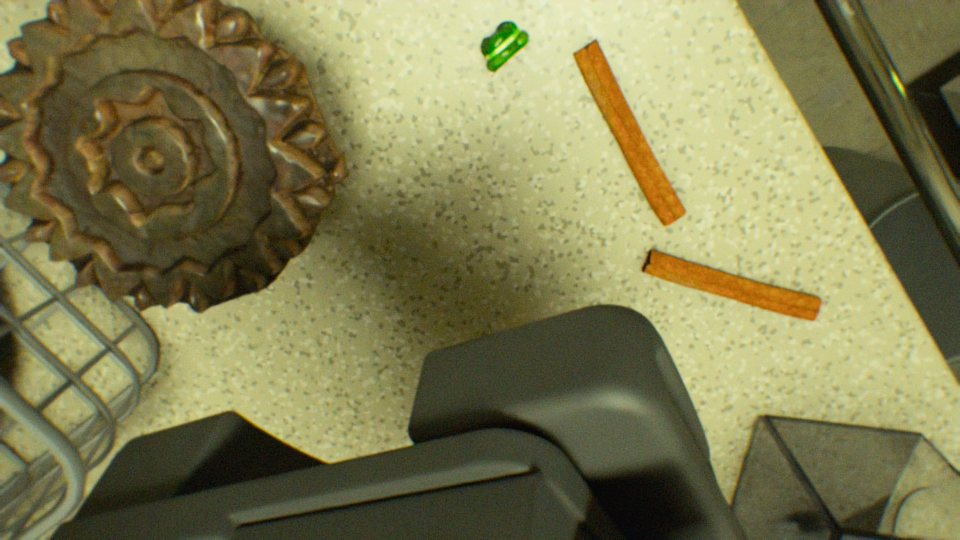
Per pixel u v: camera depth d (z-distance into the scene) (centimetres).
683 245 28.5
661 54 25.8
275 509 5.5
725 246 28.4
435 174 27.7
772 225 28.0
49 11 18.1
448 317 30.0
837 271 28.7
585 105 26.5
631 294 29.3
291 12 25.6
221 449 7.1
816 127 114.7
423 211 28.3
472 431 5.2
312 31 25.8
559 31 25.6
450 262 29.0
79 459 22.6
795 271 28.7
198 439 7.1
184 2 18.6
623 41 25.6
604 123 26.7
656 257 28.1
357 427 32.2
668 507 5.3
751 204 27.7
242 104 19.3
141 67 19.0
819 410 31.1
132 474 7.2
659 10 25.2
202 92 19.2
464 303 29.7
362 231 28.6
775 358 30.2
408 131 27.1
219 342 30.7
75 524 6.9
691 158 27.1
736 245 28.4
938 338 94.6
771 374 30.5
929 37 109.1
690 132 26.8
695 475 5.1
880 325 29.5
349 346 30.6
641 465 5.1
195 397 31.8
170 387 31.7
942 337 94.4
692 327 29.8
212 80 19.1
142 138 19.2
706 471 5.3
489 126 26.9
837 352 30.0
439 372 5.8
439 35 25.7
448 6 25.4
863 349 30.0
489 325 30.0
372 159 27.5
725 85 26.1
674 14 25.2
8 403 21.6
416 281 29.4
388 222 28.5
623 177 27.5
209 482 6.8
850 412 31.1
